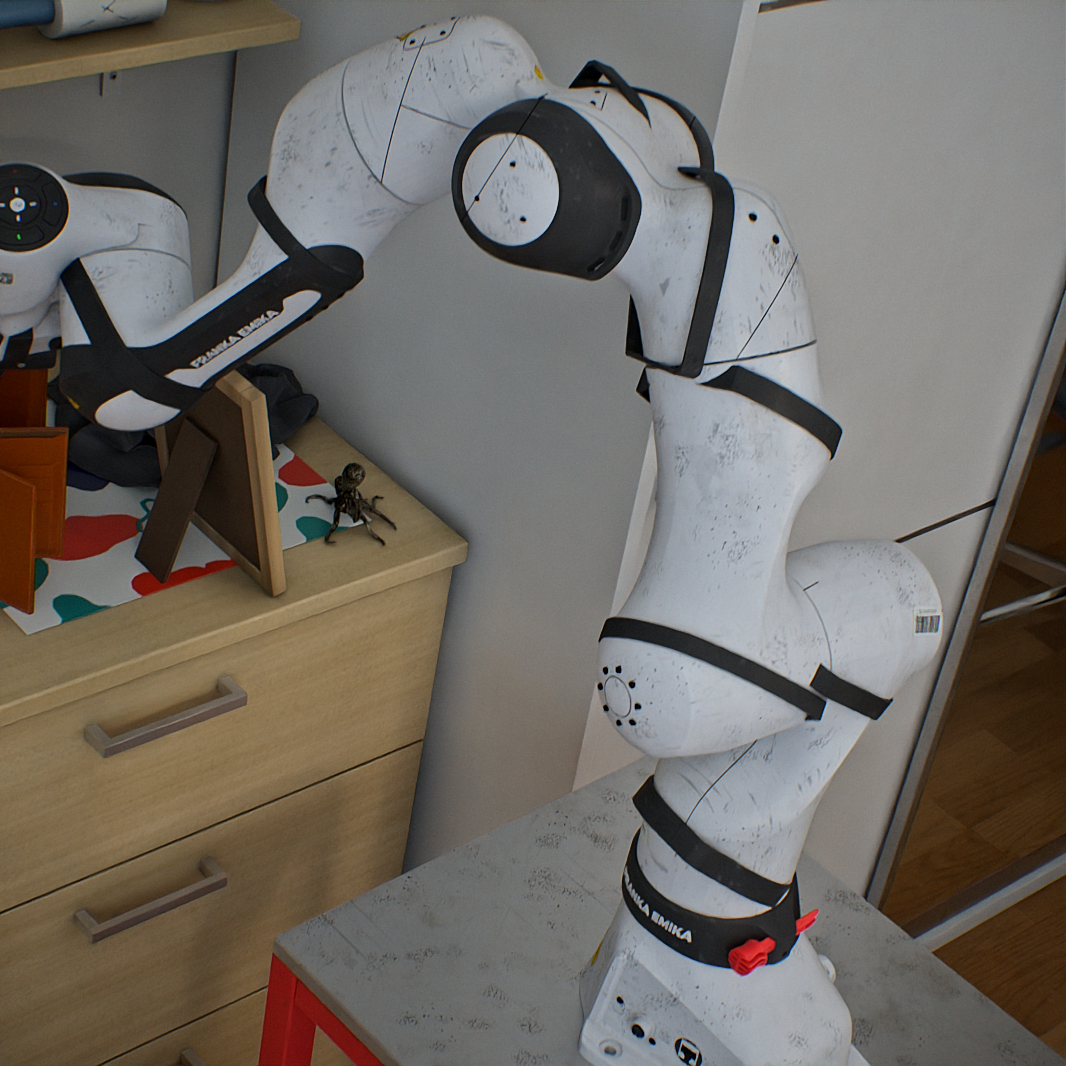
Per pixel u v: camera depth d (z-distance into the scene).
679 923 1.558
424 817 2.260
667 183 1.431
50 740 1.830
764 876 1.539
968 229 2.062
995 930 2.944
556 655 2.021
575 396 1.902
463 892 1.737
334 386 2.173
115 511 1.990
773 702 1.426
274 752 2.029
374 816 2.184
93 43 1.871
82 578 1.904
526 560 2.016
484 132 1.396
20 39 1.855
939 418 2.209
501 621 2.070
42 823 1.877
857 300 2.005
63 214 1.590
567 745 2.045
